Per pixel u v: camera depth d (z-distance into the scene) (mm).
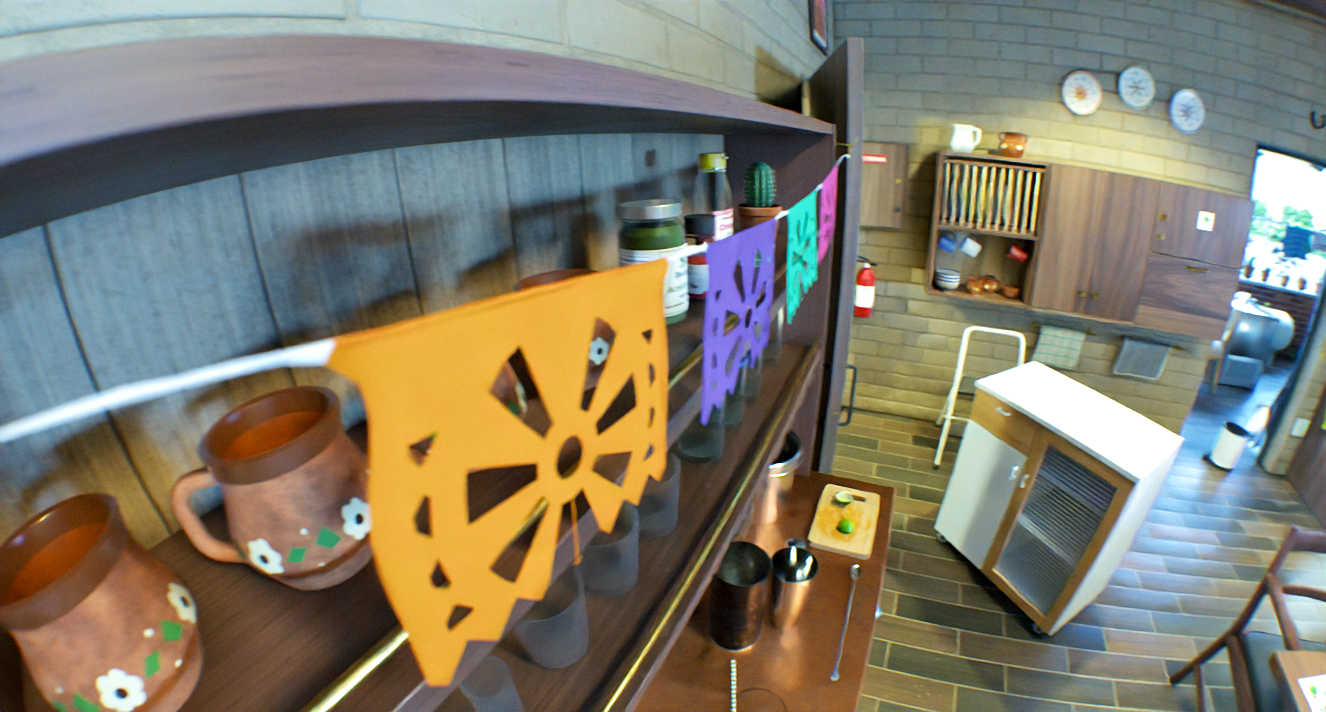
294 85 101
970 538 1767
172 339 228
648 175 750
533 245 541
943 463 2556
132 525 202
